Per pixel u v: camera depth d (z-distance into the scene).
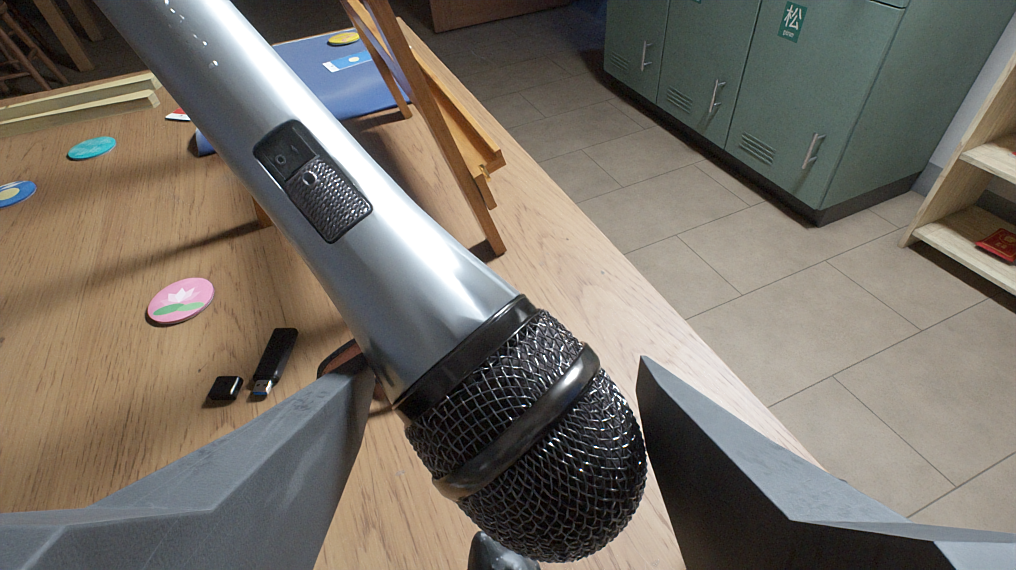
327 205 0.112
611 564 0.318
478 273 0.115
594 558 0.321
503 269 0.510
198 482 0.074
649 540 0.327
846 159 1.459
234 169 0.120
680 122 2.072
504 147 0.673
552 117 2.262
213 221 0.600
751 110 1.659
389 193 0.118
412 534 0.339
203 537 0.067
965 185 1.457
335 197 0.112
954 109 1.529
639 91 2.167
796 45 1.440
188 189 0.652
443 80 0.831
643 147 2.041
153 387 0.437
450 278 0.110
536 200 0.587
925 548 0.050
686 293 1.480
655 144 2.051
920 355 1.284
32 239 0.598
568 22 3.058
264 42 0.126
